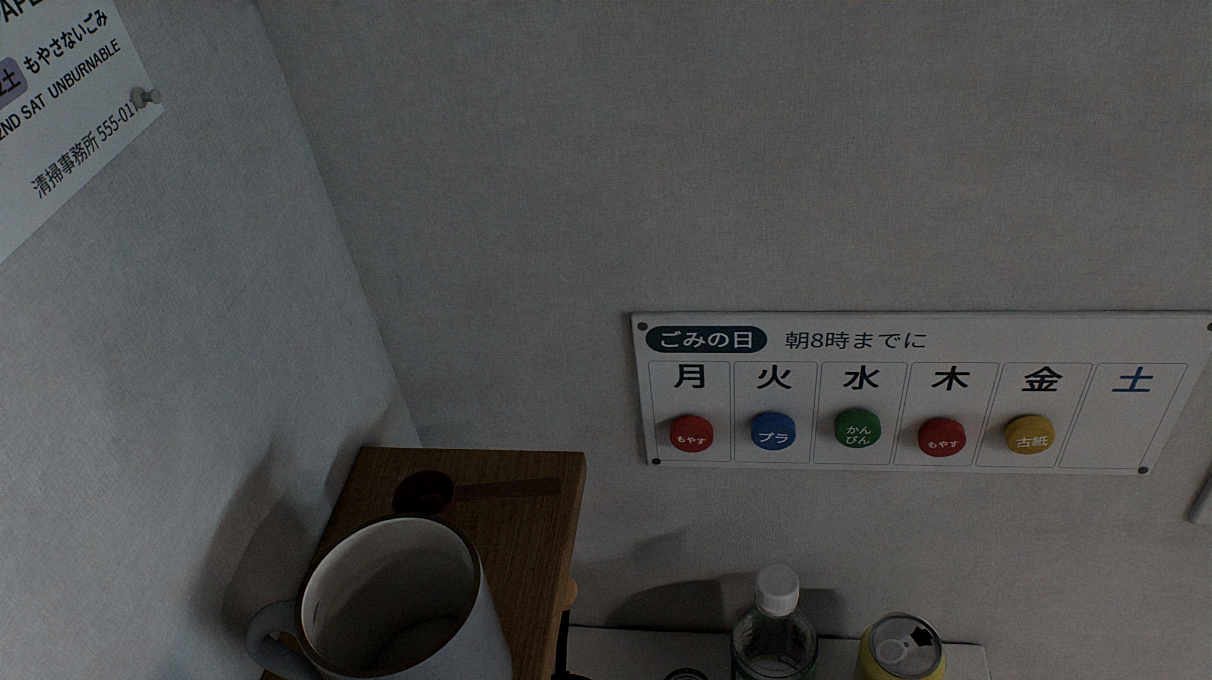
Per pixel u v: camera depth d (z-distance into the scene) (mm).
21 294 288
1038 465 590
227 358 408
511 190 491
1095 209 459
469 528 492
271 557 446
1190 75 404
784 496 653
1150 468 580
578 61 434
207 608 391
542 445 643
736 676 656
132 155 342
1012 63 410
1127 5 386
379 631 425
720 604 767
